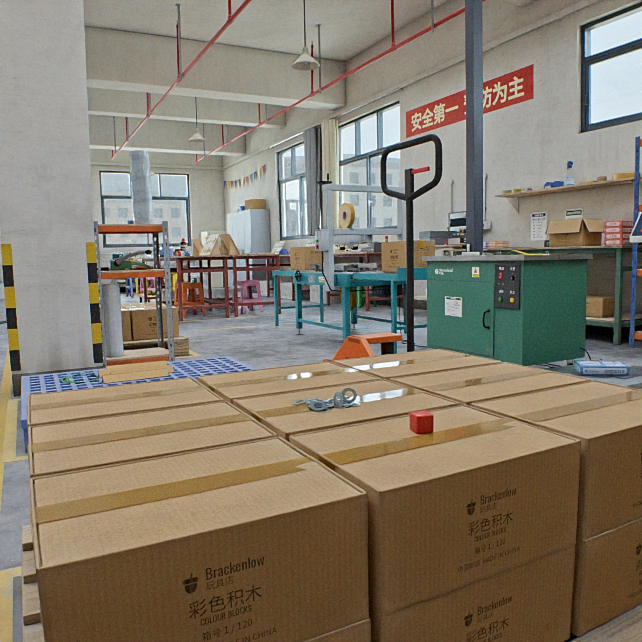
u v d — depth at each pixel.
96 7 6.977
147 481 0.738
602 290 5.473
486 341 3.451
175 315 4.616
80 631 0.544
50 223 3.275
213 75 8.366
